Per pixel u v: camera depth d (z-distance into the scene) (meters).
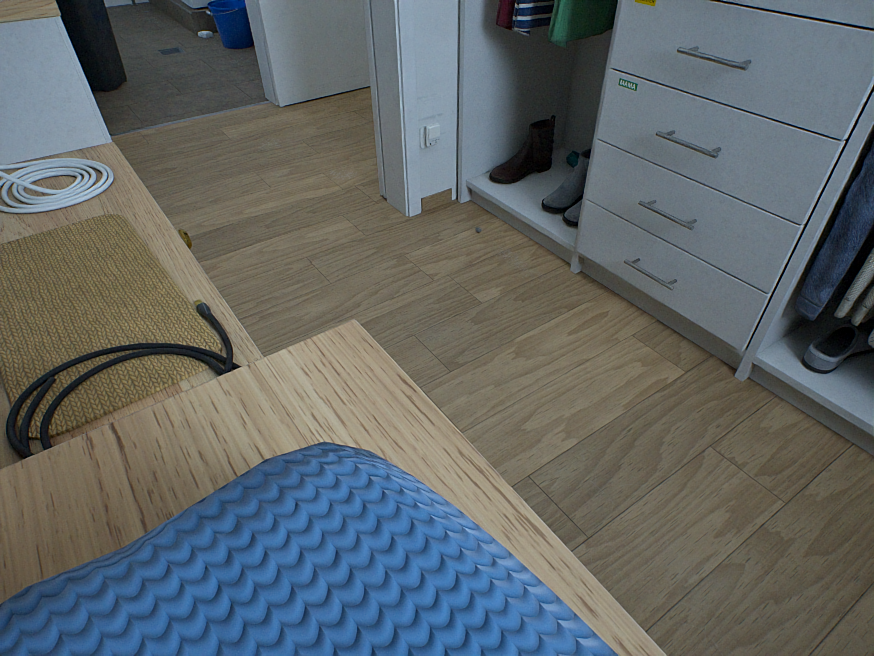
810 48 1.127
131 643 0.127
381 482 0.152
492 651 0.126
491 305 1.840
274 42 2.967
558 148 2.499
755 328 1.529
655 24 1.364
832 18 1.081
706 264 1.500
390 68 1.945
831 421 1.444
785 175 1.253
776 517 1.270
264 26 2.900
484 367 1.628
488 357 1.658
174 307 0.625
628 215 1.650
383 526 0.143
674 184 1.486
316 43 3.092
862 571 1.180
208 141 2.832
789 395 1.510
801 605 1.130
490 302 1.852
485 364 1.637
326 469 0.155
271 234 2.178
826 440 1.427
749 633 1.091
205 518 0.146
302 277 1.966
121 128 2.955
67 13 3.074
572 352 1.671
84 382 0.541
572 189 2.082
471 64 2.012
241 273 1.987
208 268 2.011
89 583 0.136
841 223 1.240
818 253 1.350
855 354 1.498
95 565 0.143
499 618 0.132
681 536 1.237
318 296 1.885
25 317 0.614
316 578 0.136
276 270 1.999
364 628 0.129
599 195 1.711
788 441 1.425
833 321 1.611
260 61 3.131
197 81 3.499
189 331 0.594
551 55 2.203
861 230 1.211
